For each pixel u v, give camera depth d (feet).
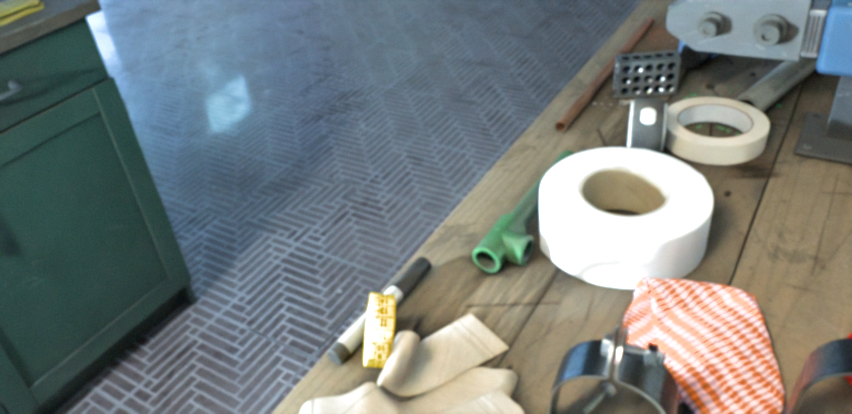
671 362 1.711
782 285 1.959
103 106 5.139
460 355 1.858
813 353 1.482
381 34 11.552
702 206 2.004
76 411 5.605
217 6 13.725
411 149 8.391
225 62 11.298
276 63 11.030
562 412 1.693
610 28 10.722
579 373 1.425
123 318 5.770
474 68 10.072
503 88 9.450
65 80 4.839
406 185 7.762
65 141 4.974
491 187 2.510
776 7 2.363
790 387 1.680
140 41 12.560
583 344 1.497
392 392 1.736
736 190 2.339
